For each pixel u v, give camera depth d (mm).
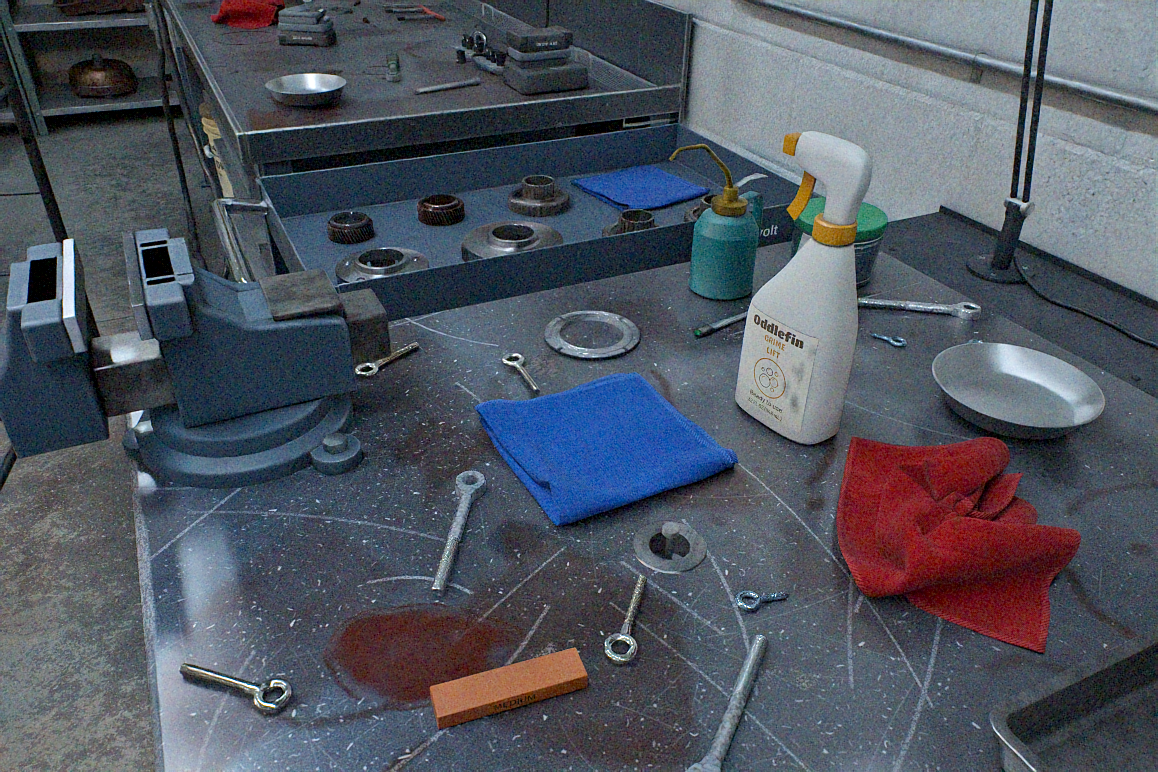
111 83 4433
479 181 1530
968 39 1222
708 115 1822
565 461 784
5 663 1671
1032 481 779
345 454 774
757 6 1608
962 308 1031
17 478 2128
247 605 644
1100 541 716
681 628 631
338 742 550
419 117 1636
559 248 1173
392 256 1228
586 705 575
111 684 1633
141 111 4711
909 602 656
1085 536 720
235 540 701
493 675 579
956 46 1242
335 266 1270
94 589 1829
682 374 921
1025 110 1032
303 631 624
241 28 2297
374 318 804
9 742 1532
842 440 826
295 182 1394
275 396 777
